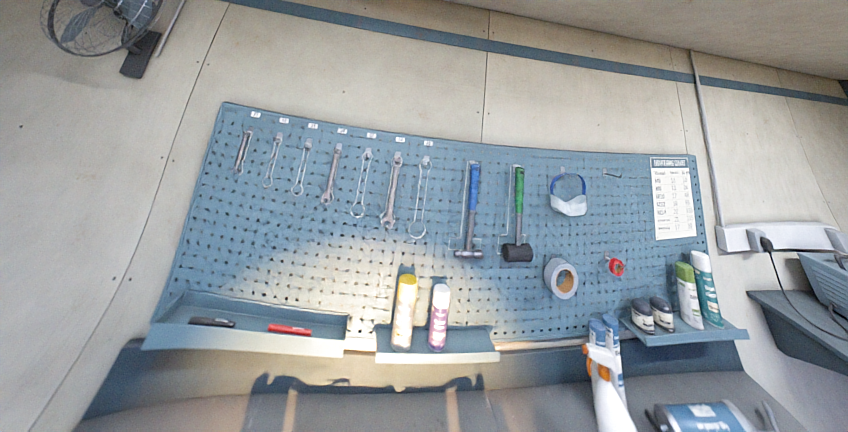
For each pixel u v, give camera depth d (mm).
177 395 535
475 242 826
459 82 1076
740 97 1358
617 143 1100
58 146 677
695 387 723
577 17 1177
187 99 838
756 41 1138
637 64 1292
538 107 1098
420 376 638
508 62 1154
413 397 609
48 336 546
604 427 524
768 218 1082
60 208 625
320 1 1092
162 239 656
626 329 774
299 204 772
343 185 823
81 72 772
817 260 928
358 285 710
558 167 984
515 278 797
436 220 834
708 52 1407
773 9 822
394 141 913
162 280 617
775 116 1361
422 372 643
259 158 800
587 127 1104
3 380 522
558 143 1052
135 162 717
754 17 905
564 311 773
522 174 904
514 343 730
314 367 601
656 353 765
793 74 1554
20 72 726
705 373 766
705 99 1296
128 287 595
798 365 856
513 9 1194
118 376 530
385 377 622
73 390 527
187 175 746
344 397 583
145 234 649
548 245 860
